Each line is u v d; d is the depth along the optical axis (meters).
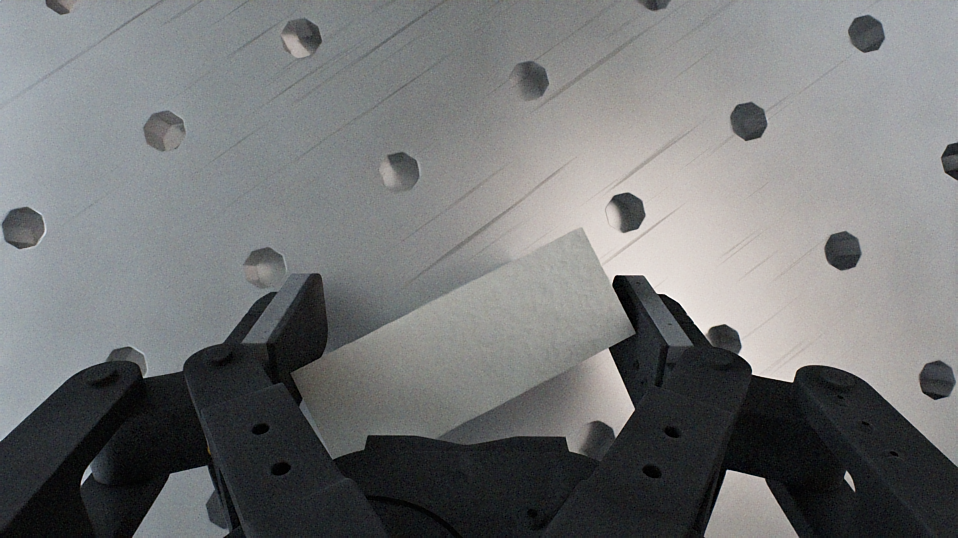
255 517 0.062
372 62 0.167
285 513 0.060
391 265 0.165
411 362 0.119
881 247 0.173
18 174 0.160
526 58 0.170
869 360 0.172
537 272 0.121
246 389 0.092
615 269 0.169
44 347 0.159
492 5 0.170
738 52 0.173
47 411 0.087
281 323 0.115
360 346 0.118
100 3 0.163
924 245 0.174
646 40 0.172
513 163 0.168
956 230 0.175
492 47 0.169
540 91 0.182
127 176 0.162
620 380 0.167
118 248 0.161
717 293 0.170
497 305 0.120
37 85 0.162
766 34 0.174
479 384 0.119
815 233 0.172
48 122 0.161
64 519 0.077
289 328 0.117
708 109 0.172
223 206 0.163
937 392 0.177
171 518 0.159
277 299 0.125
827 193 0.173
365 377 0.118
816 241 0.172
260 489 0.066
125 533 0.091
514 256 0.167
